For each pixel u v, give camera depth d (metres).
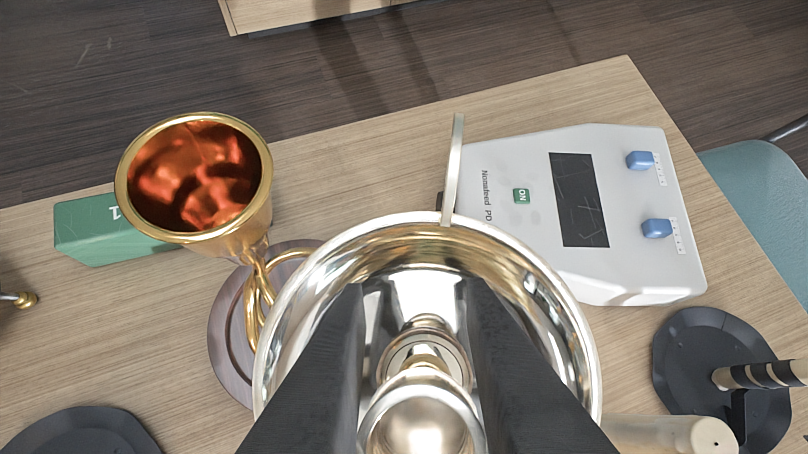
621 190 0.386
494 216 0.364
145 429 0.328
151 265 0.374
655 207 0.383
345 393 0.080
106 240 0.332
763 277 0.429
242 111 1.316
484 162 0.383
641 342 0.392
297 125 1.317
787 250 0.781
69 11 1.392
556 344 0.149
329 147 0.436
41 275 0.362
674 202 0.387
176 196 0.148
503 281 0.154
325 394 0.076
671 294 0.359
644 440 0.171
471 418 0.091
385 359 0.150
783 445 0.370
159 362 0.346
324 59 1.423
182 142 0.137
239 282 0.352
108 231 0.331
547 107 0.484
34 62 1.308
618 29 1.612
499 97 0.482
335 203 0.413
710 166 0.847
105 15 1.401
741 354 0.395
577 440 0.066
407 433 0.113
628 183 0.390
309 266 0.149
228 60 1.383
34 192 1.157
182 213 0.152
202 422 0.333
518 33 1.555
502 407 0.073
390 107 1.377
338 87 1.386
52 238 0.375
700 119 1.485
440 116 0.464
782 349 0.403
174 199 0.147
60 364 0.339
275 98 1.346
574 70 0.508
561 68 1.512
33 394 0.329
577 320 0.143
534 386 0.076
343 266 0.154
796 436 0.374
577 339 0.144
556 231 0.364
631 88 0.506
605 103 0.494
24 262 0.365
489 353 0.085
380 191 0.423
